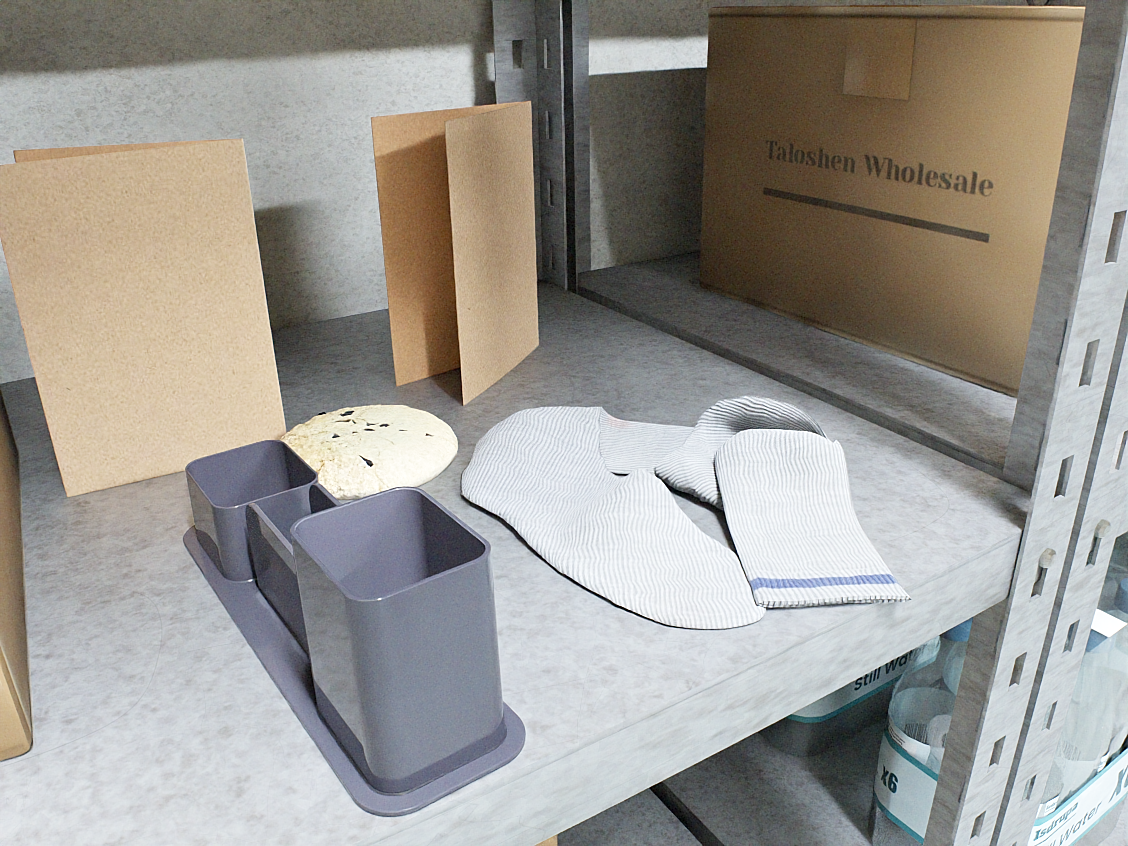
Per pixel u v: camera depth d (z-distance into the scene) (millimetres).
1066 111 435
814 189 583
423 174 501
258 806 251
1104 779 642
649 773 295
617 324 628
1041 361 385
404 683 239
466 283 486
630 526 363
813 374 536
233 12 573
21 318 382
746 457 396
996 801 454
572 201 692
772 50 584
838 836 727
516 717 279
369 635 230
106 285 393
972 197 490
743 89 614
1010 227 475
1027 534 371
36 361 391
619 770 287
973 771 425
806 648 318
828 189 574
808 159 581
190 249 407
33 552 374
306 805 251
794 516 379
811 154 578
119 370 408
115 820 246
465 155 465
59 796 254
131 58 552
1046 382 385
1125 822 725
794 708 327
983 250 492
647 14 730
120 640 319
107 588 349
